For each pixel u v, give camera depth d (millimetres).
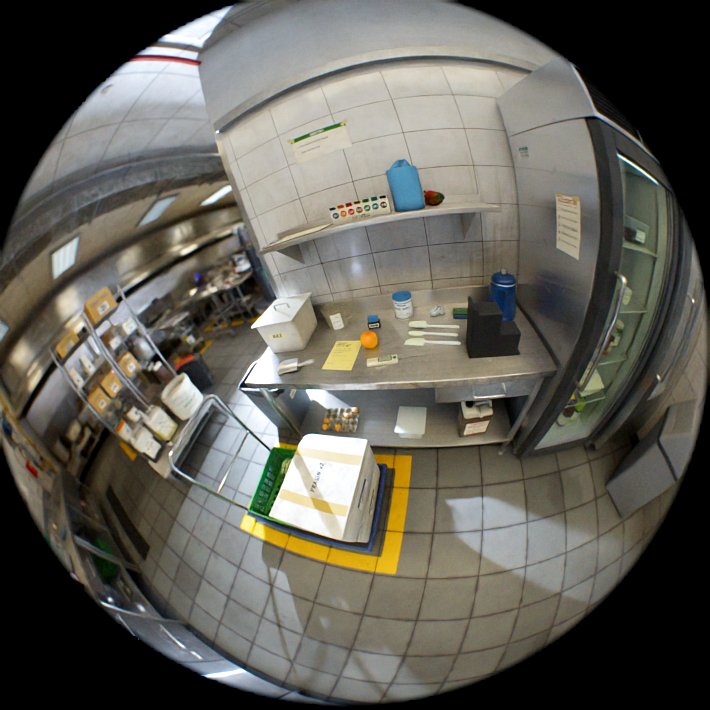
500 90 330
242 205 1042
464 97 445
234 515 1219
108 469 1653
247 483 1451
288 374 1058
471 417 1012
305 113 657
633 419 437
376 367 936
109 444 2133
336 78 496
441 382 785
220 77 416
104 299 1159
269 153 823
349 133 717
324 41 295
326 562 890
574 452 854
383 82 488
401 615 514
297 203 1004
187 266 5526
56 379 1582
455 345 902
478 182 734
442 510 1002
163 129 859
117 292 2825
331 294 1336
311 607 626
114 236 2376
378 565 825
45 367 1087
